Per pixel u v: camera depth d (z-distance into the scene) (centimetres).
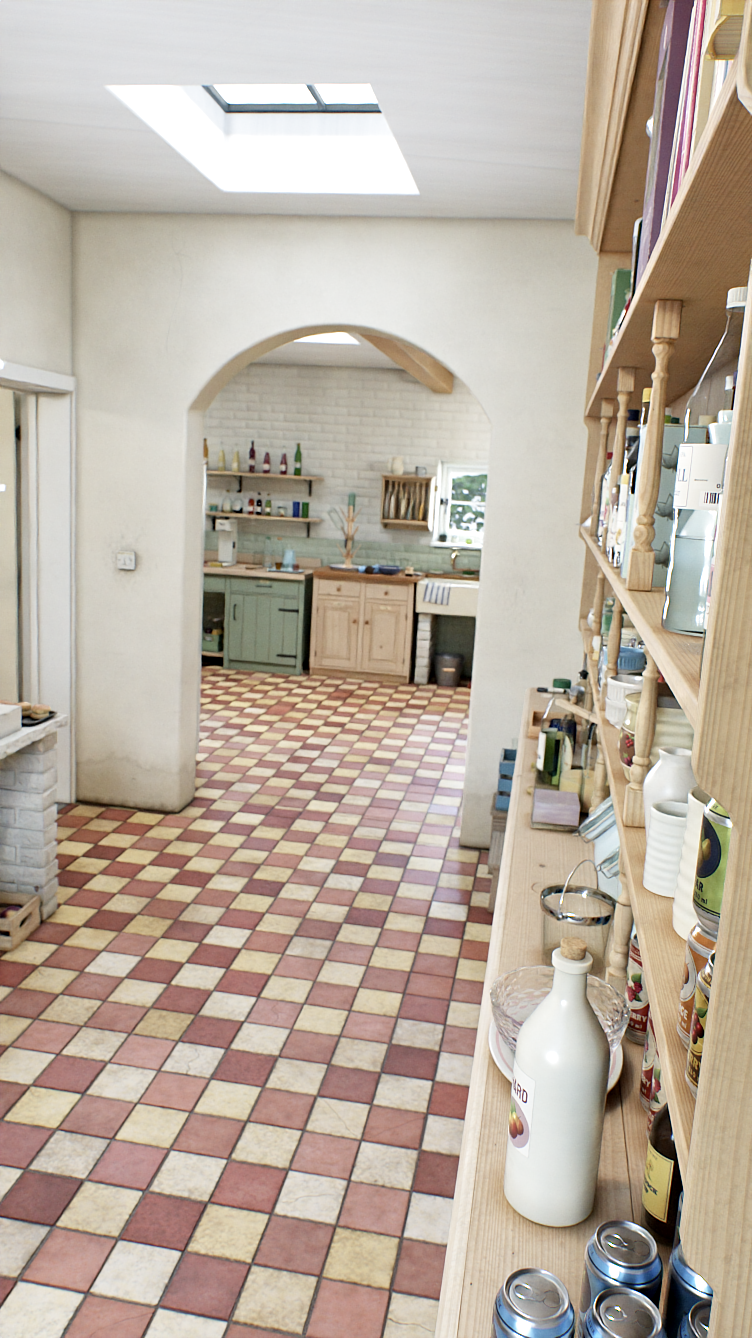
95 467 470.9
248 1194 239.0
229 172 402.7
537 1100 101.3
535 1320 77.9
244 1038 304.0
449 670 830.0
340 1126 265.8
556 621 446.4
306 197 405.3
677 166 99.6
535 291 423.6
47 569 480.9
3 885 371.9
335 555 881.7
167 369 456.7
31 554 479.6
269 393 866.5
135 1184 240.1
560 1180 101.9
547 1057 100.4
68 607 482.5
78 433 469.4
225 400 874.2
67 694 490.6
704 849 82.1
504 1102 123.6
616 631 211.4
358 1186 243.8
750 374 57.1
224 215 440.3
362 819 503.2
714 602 59.9
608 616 263.0
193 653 496.3
